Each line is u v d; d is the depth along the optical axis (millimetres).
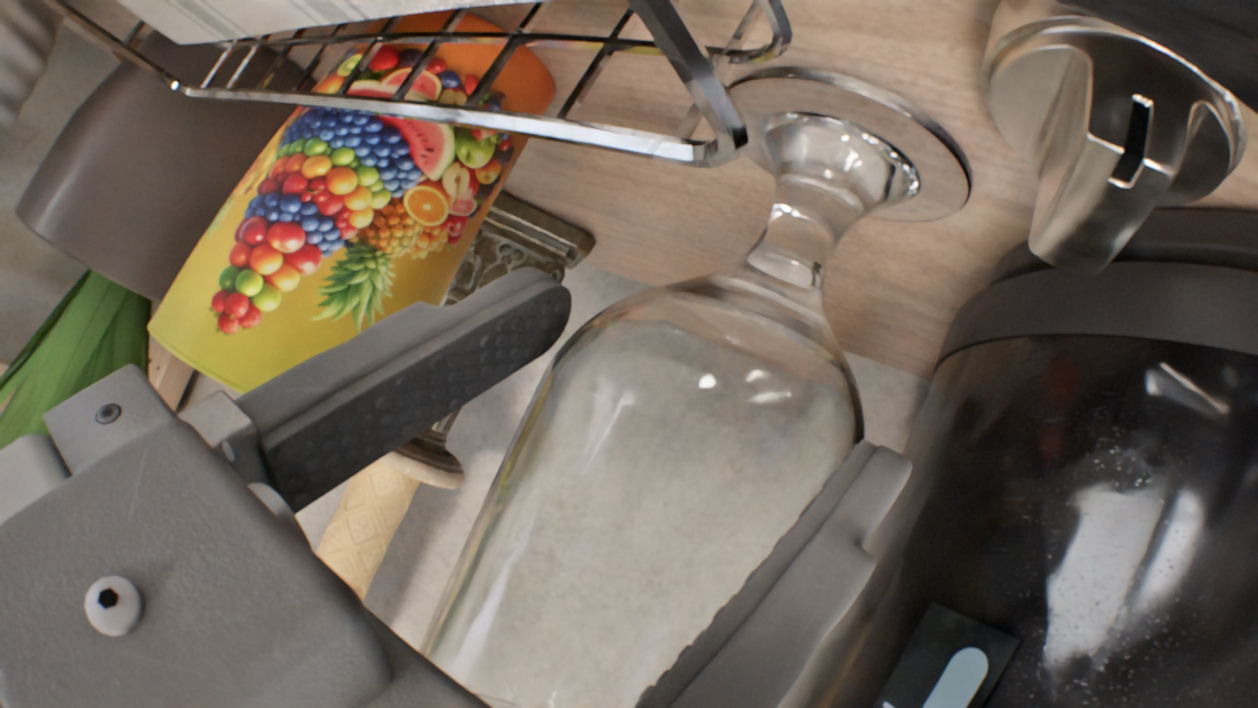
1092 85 74
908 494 160
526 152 285
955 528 133
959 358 168
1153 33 60
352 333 172
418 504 461
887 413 382
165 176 238
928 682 115
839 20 124
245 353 157
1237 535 83
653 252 358
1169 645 83
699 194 253
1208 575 84
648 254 366
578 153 262
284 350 161
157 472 54
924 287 242
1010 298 152
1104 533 102
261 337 159
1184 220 115
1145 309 112
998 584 115
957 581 124
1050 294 137
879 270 247
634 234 341
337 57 251
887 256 231
